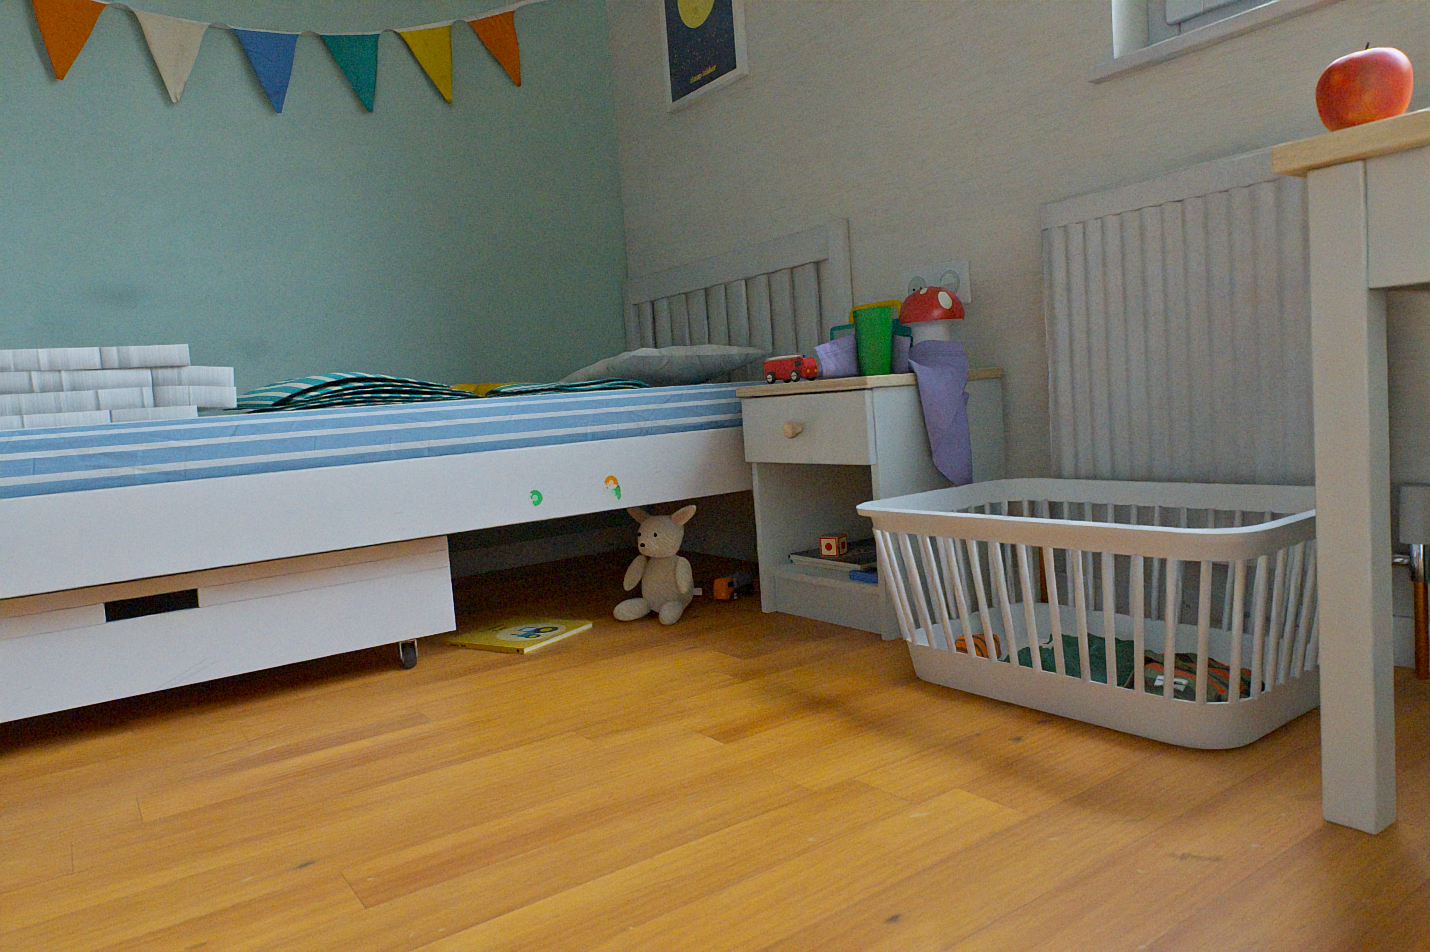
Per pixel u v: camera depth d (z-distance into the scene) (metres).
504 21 2.623
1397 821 0.887
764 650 1.636
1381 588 0.856
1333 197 0.837
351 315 2.432
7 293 2.031
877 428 1.609
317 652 1.555
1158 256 1.473
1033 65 1.687
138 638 1.412
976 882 0.835
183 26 2.186
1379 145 0.788
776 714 1.307
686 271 2.589
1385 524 0.858
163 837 1.054
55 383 1.442
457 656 1.750
